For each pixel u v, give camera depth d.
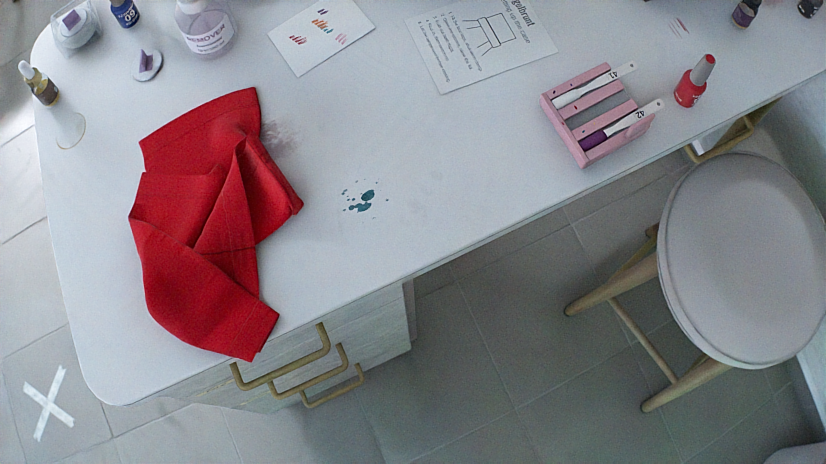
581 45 0.676
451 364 1.324
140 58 0.647
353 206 0.617
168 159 0.627
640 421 1.285
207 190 0.599
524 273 1.382
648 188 1.444
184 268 0.567
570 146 0.624
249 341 0.565
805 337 0.814
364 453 1.267
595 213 1.425
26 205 1.423
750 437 1.267
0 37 1.595
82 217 0.613
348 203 0.619
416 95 0.654
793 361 1.272
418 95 0.654
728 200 0.866
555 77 0.663
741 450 1.259
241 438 1.270
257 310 0.578
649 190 1.442
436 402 1.300
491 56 0.669
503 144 0.638
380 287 0.596
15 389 1.279
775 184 0.876
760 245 0.851
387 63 0.666
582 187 0.626
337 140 0.638
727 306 0.818
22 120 1.500
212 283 0.572
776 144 1.106
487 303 1.363
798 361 1.251
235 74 0.663
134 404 0.569
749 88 0.666
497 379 1.315
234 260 0.590
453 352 1.331
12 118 1.503
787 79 0.673
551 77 0.663
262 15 0.686
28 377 1.290
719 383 1.307
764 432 1.269
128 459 1.246
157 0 0.697
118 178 0.626
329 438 1.275
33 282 1.362
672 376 1.105
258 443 1.268
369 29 0.676
